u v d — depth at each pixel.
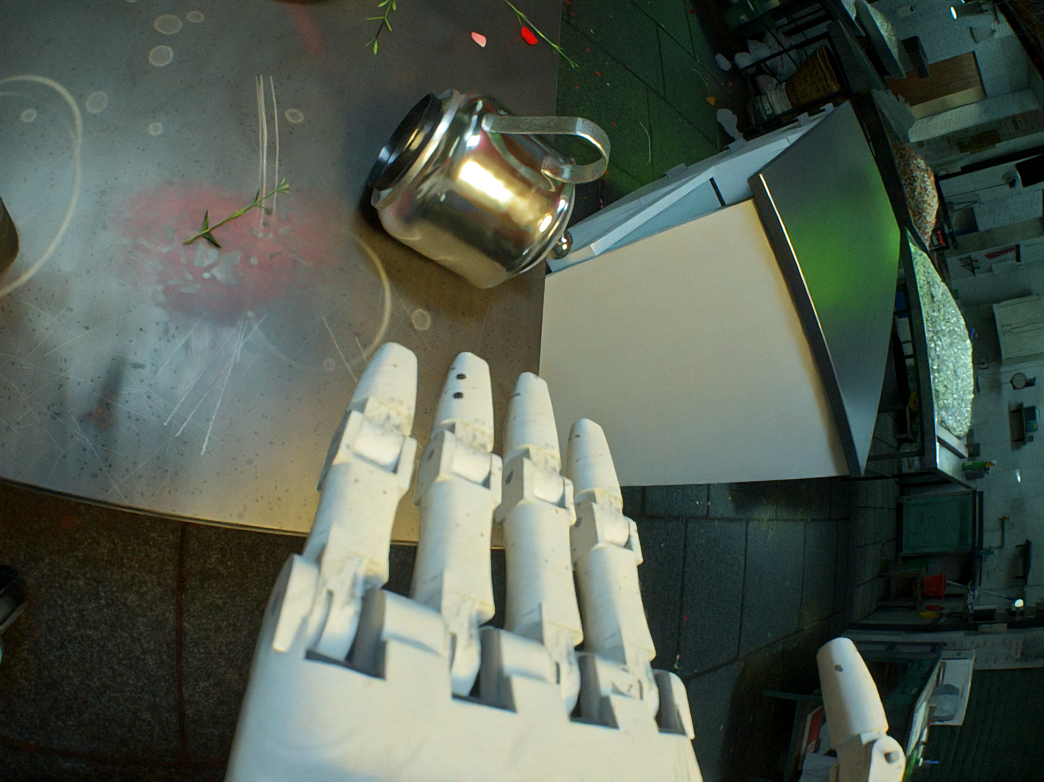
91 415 0.175
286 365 0.239
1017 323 3.891
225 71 0.227
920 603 3.503
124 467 0.182
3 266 0.149
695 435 0.857
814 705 2.101
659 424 0.893
